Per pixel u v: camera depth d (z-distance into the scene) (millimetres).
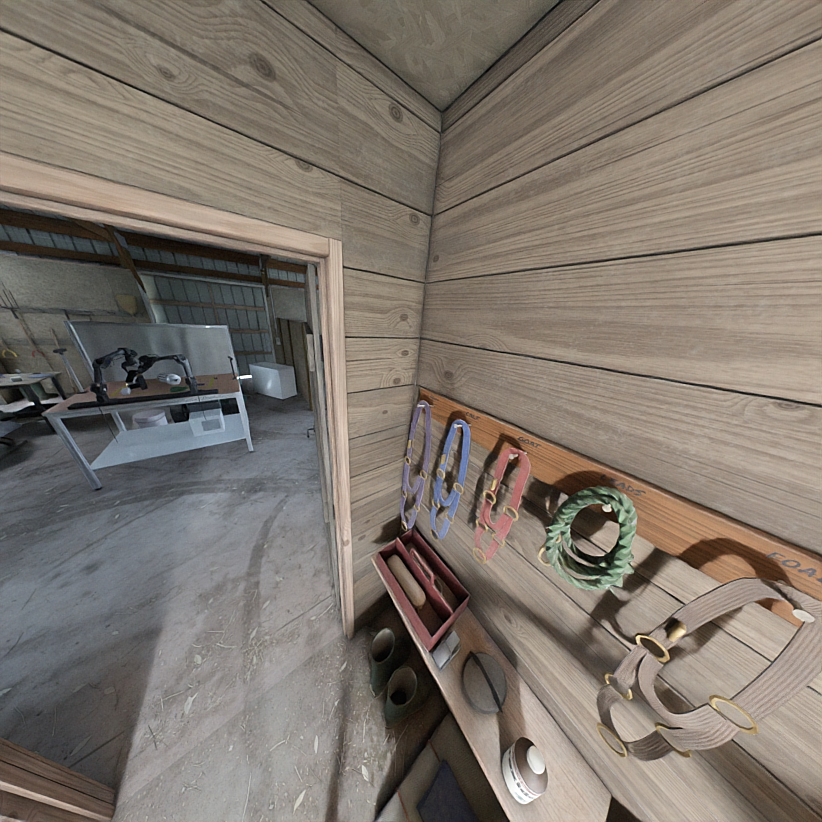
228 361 3371
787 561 279
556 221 427
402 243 651
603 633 483
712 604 305
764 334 276
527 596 627
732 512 319
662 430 361
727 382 303
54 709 1063
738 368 294
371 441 866
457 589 862
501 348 563
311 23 403
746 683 335
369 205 565
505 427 570
